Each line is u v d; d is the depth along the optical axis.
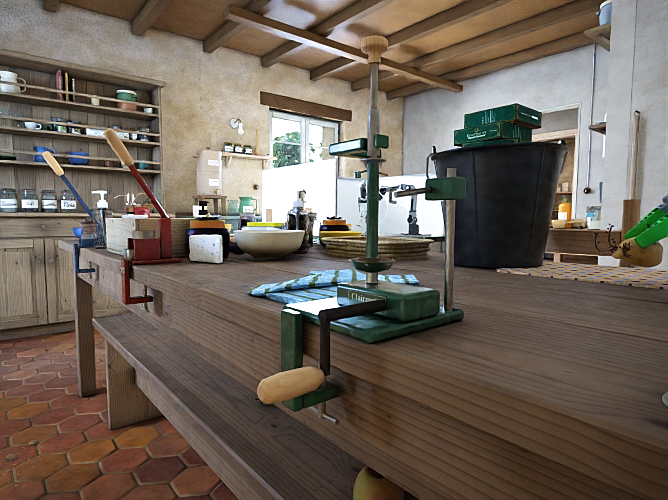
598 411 0.253
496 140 0.963
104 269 1.517
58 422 1.790
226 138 4.385
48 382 2.216
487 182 0.906
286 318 0.461
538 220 0.921
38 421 1.795
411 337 0.409
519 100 4.751
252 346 0.678
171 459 1.517
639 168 2.265
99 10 3.521
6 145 3.207
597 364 0.335
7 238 2.917
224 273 0.864
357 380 0.485
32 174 3.322
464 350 0.369
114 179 3.697
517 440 0.280
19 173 3.269
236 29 3.651
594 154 4.197
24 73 3.247
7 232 2.912
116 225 1.295
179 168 4.095
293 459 0.757
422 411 0.413
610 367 0.328
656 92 2.192
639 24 2.233
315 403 0.477
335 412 0.520
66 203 3.155
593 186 4.218
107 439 1.661
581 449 0.249
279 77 4.716
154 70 3.891
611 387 0.289
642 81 2.235
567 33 3.934
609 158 2.371
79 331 2.003
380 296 0.433
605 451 0.239
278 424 0.885
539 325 0.455
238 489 1.039
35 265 3.012
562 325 0.456
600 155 4.156
